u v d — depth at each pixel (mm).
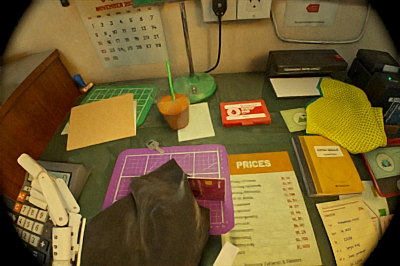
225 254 220
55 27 487
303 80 507
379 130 345
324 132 362
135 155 397
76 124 460
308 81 503
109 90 575
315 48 528
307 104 436
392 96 375
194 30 505
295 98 470
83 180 356
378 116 350
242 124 415
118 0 442
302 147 365
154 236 235
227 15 443
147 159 388
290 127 411
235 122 420
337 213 279
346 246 243
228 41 527
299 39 511
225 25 493
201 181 263
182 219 243
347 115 391
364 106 360
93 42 529
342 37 493
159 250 223
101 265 233
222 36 516
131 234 262
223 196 299
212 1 401
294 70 447
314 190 302
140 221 260
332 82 479
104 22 485
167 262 220
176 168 357
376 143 317
